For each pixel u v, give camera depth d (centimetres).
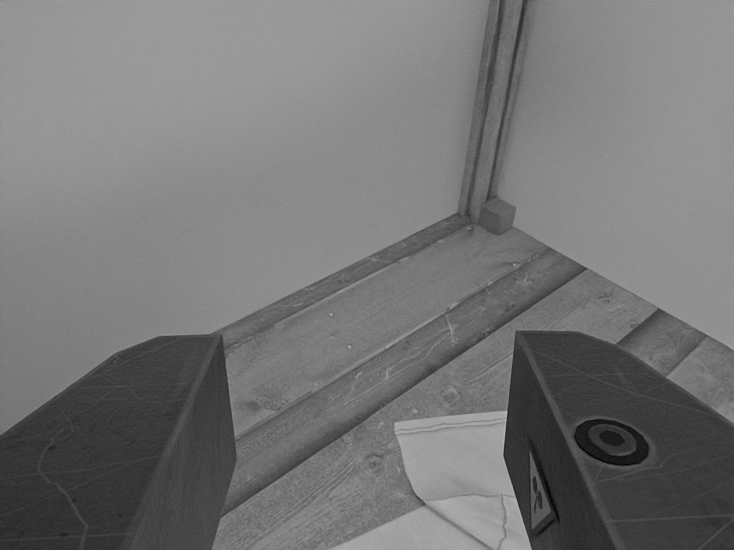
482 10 75.8
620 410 7.8
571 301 79.5
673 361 71.6
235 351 70.0
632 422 7.5
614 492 6.4
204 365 8.8
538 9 75.6
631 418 7.6
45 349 58.2
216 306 70.5
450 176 89.0
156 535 6.6
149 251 60.6
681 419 7.6
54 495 6.5
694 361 71.7
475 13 75.2
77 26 46.2
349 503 55.6
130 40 49.3
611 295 80.8
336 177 73.2
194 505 8.0
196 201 61.4
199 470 8.3
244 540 52.5
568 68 75.6
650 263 77.5
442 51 74.7
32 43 44.7
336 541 52.8
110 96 50.5
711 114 65.0
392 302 77.9
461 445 60.8
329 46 62.9
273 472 57.8
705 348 73.5
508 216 89.9
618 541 5.9
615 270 81.9
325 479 57.5
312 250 76.8
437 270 83.5
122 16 48.0
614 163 75.9
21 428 7.6
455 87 79.7
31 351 57.3
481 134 86.3
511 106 83.4
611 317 77.3
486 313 76.9
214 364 9.2
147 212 58.3
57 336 58.4
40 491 6.6
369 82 69.1
